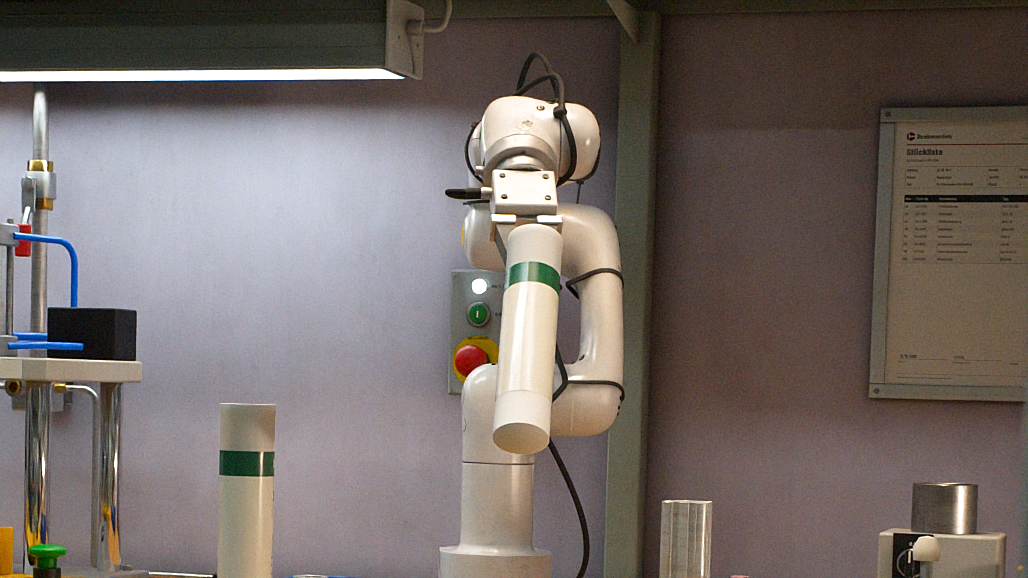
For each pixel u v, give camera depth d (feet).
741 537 9.878
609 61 9.930
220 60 9.697
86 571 9.758
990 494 9.588
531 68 10.025
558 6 9.949
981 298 9.538
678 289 9.898
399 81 10.189
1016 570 9.575
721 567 9.908
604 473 10.026
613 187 9.953
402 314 10.239
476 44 10.086
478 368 9.197
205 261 10.480
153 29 9.787
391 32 9.488
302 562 10.426
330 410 10.353
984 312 9.538
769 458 9.828
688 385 9.907
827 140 9.696
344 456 10.346
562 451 10.072
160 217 10.529
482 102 10.092
